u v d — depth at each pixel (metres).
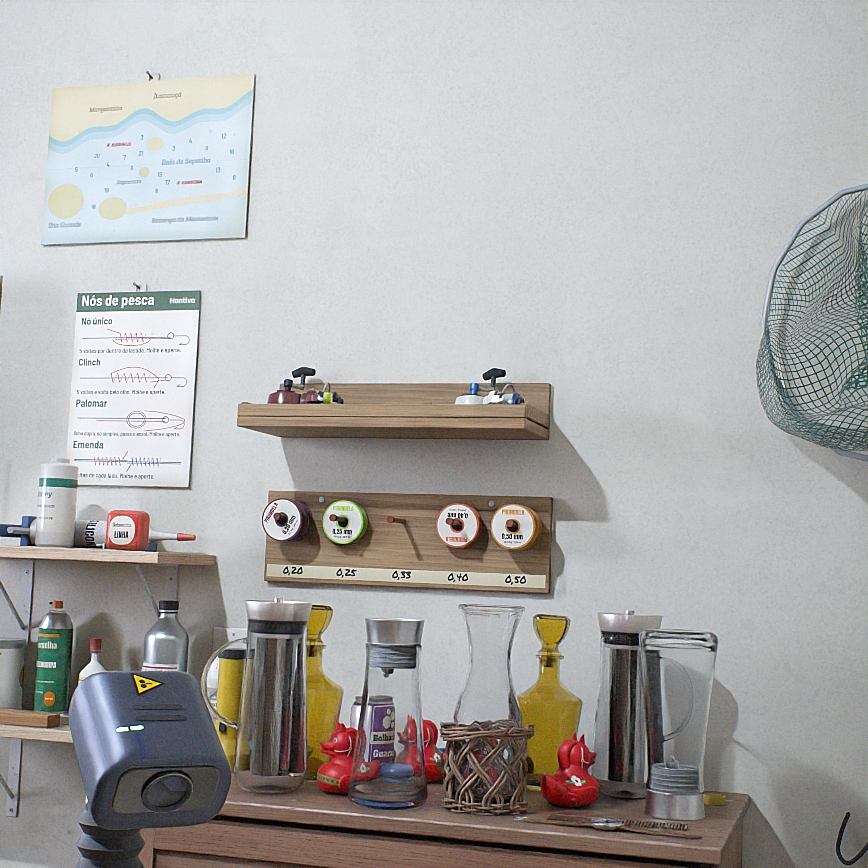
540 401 2.187
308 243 2.345
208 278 2.393
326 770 1.879
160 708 0.662
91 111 2.490
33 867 2.373
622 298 2.177
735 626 2.074
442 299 2.264
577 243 2.208
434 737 2.040
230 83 2.414
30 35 2.553
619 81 2.216
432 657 2.206
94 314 2.445
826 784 2.014
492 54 2.284
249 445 2.338
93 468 2.411
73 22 2.529
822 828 2.009
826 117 2.114
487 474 2.211
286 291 2.348
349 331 2.306
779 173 2.126
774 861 2.023
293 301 2.342
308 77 2.378
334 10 2.377
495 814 1.776
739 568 2.082
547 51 2.256
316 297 2.330
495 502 2.188
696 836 1.666
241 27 2.426
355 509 2.230
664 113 2.189
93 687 0.668
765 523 2.077
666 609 2.107
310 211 2.350
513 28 2.278
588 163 2.216
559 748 1.871
